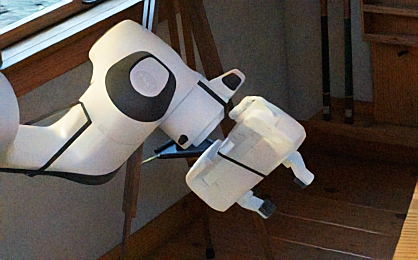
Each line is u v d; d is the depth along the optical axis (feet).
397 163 15.132
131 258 13.205
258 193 11.606
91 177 5.119
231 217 14.182
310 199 14.428
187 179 5.437
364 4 14.259
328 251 13.216
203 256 13.370
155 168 13.431
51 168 5.000
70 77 11.980
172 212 13.748
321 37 14.745
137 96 4.869
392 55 14.578
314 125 15.100
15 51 11.349
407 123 14.818
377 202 14.193
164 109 4.965
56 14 12.031
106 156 5.029
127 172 11.620
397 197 14.264
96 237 12.707
